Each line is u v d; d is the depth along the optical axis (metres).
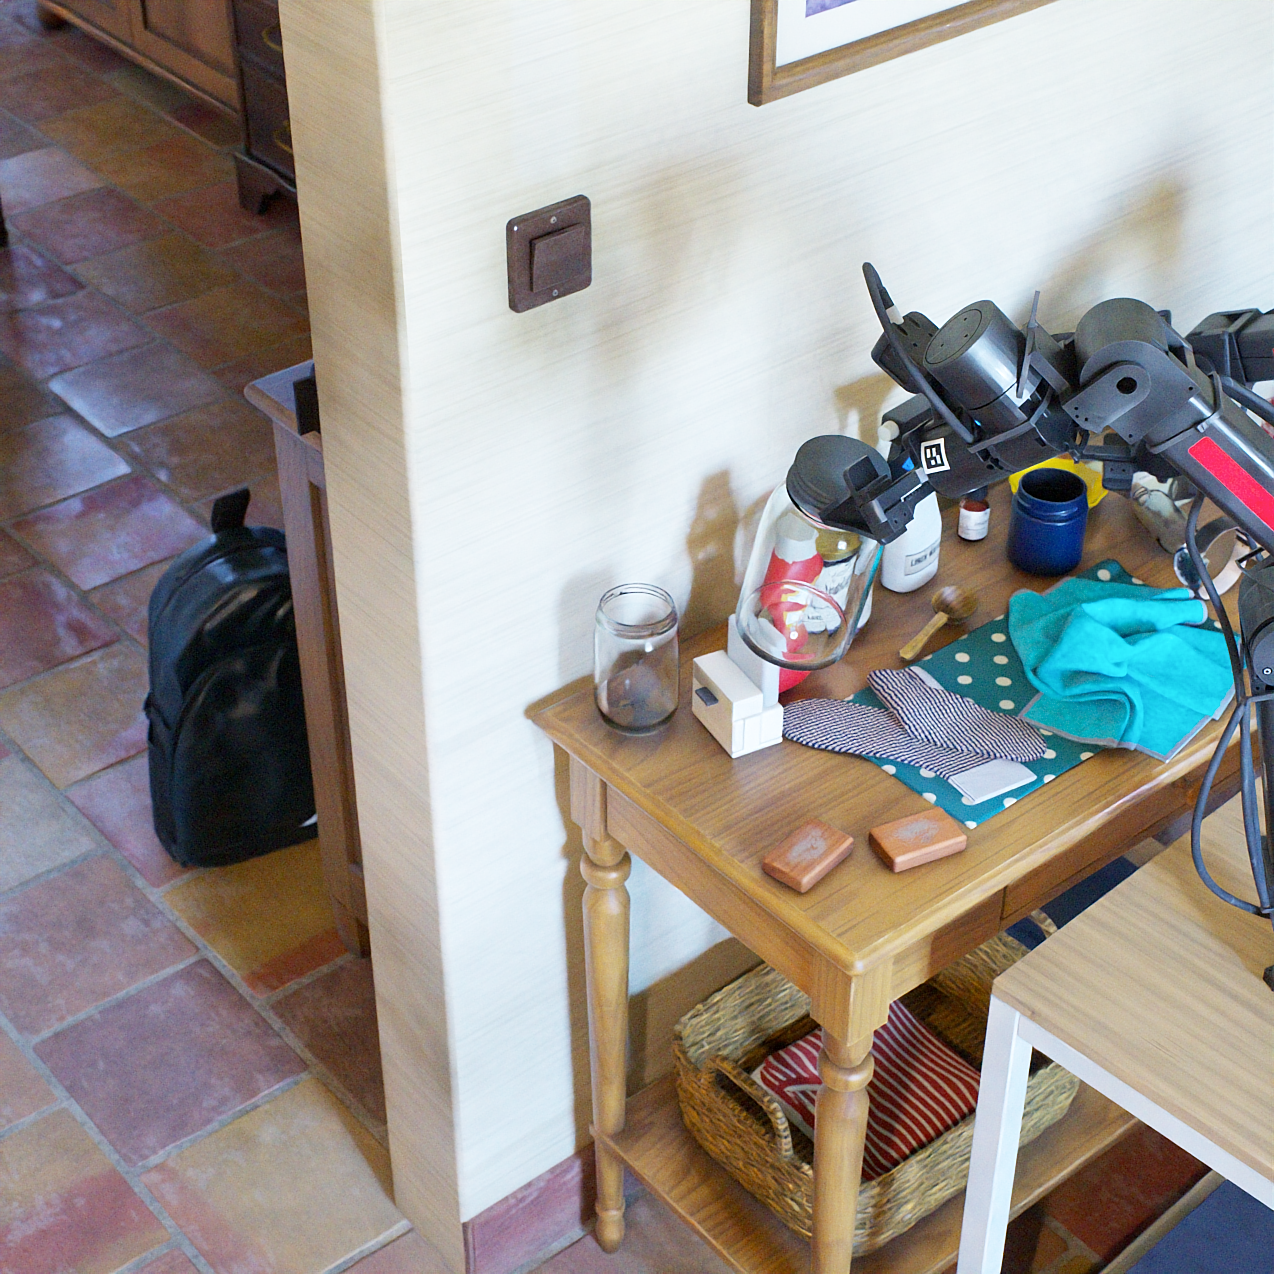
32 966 2.882
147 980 2.863
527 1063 2.356
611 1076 2.337
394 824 2.163
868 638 2.160
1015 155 2.180
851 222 2.070
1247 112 2.399
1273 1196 1.707
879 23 1.965
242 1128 2.665
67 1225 2.552
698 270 1.968
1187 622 2.167
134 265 4.446
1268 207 2.511
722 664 2.024
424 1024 2.295
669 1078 2.457
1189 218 2.422
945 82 2.064
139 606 3.518
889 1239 2.271
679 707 2.074
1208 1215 2.247
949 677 2.107
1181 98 2.311
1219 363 2.073
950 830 1.910
